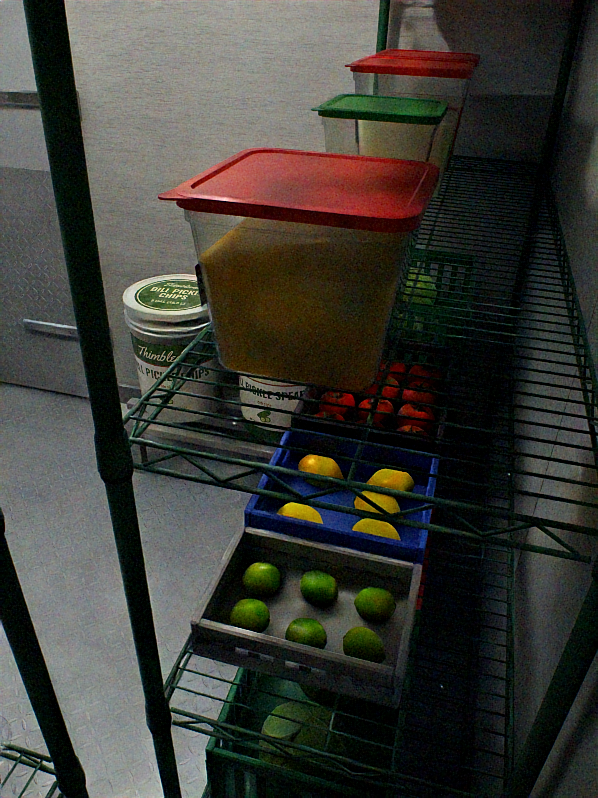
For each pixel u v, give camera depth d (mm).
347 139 1714
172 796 903
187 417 1971
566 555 499
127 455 577
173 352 1831
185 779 1268
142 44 1729
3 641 1527
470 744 1257
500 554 1377
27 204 2056
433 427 1315
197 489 2018
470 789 1186
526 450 1266
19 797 695
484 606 1491
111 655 1505
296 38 1619
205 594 857
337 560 941
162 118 1822
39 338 2338
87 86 1832
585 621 520
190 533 1854
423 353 714
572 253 1113
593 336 838
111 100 1835
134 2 1678
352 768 1135
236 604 877
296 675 816
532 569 981
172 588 1681
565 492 846
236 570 974
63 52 401
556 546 842
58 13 390
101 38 1750
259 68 1681
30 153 1961
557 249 1026
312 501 544
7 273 2224
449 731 1367
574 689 562
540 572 916
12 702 1395
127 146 1895
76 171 439
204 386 1936
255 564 933
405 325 1500
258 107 1734
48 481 2030
